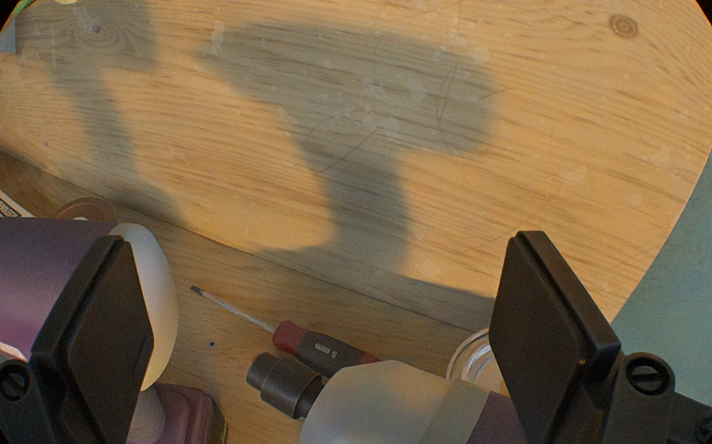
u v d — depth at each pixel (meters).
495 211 0.328
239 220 0.451
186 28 0.314
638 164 0.256
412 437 0.135
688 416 0.062
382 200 0.362
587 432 0.070
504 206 0.321
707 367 0.448
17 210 0.472
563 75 0.241
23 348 0.154
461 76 0.268
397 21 0.258
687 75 0.201
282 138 0.356
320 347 0.389
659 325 0.441
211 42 0.316
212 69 0.333
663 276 0.397
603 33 0.213
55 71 0.404
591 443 0.070
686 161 0.237
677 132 0.229
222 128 0.373
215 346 0.415
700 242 0.352
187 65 0.339
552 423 0.080
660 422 0.057
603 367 0.072
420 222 0.363
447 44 0.257
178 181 0.446
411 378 0.153
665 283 0.402
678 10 0.176
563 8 0.214
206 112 0.367
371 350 0.420
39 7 0.343
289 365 0.170
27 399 0.056
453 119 0.290
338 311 0.445
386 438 0.136
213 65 0.330
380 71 0.286
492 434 0.132
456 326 0.438
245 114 0.353
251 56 0.313
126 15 0.322
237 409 0.377
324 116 0.327
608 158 0.263
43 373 0.064
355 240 0.406
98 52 0.363
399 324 0.438
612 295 0.336
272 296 0.453
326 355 0.384
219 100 0.353
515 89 0.260
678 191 0.254
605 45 0.218
